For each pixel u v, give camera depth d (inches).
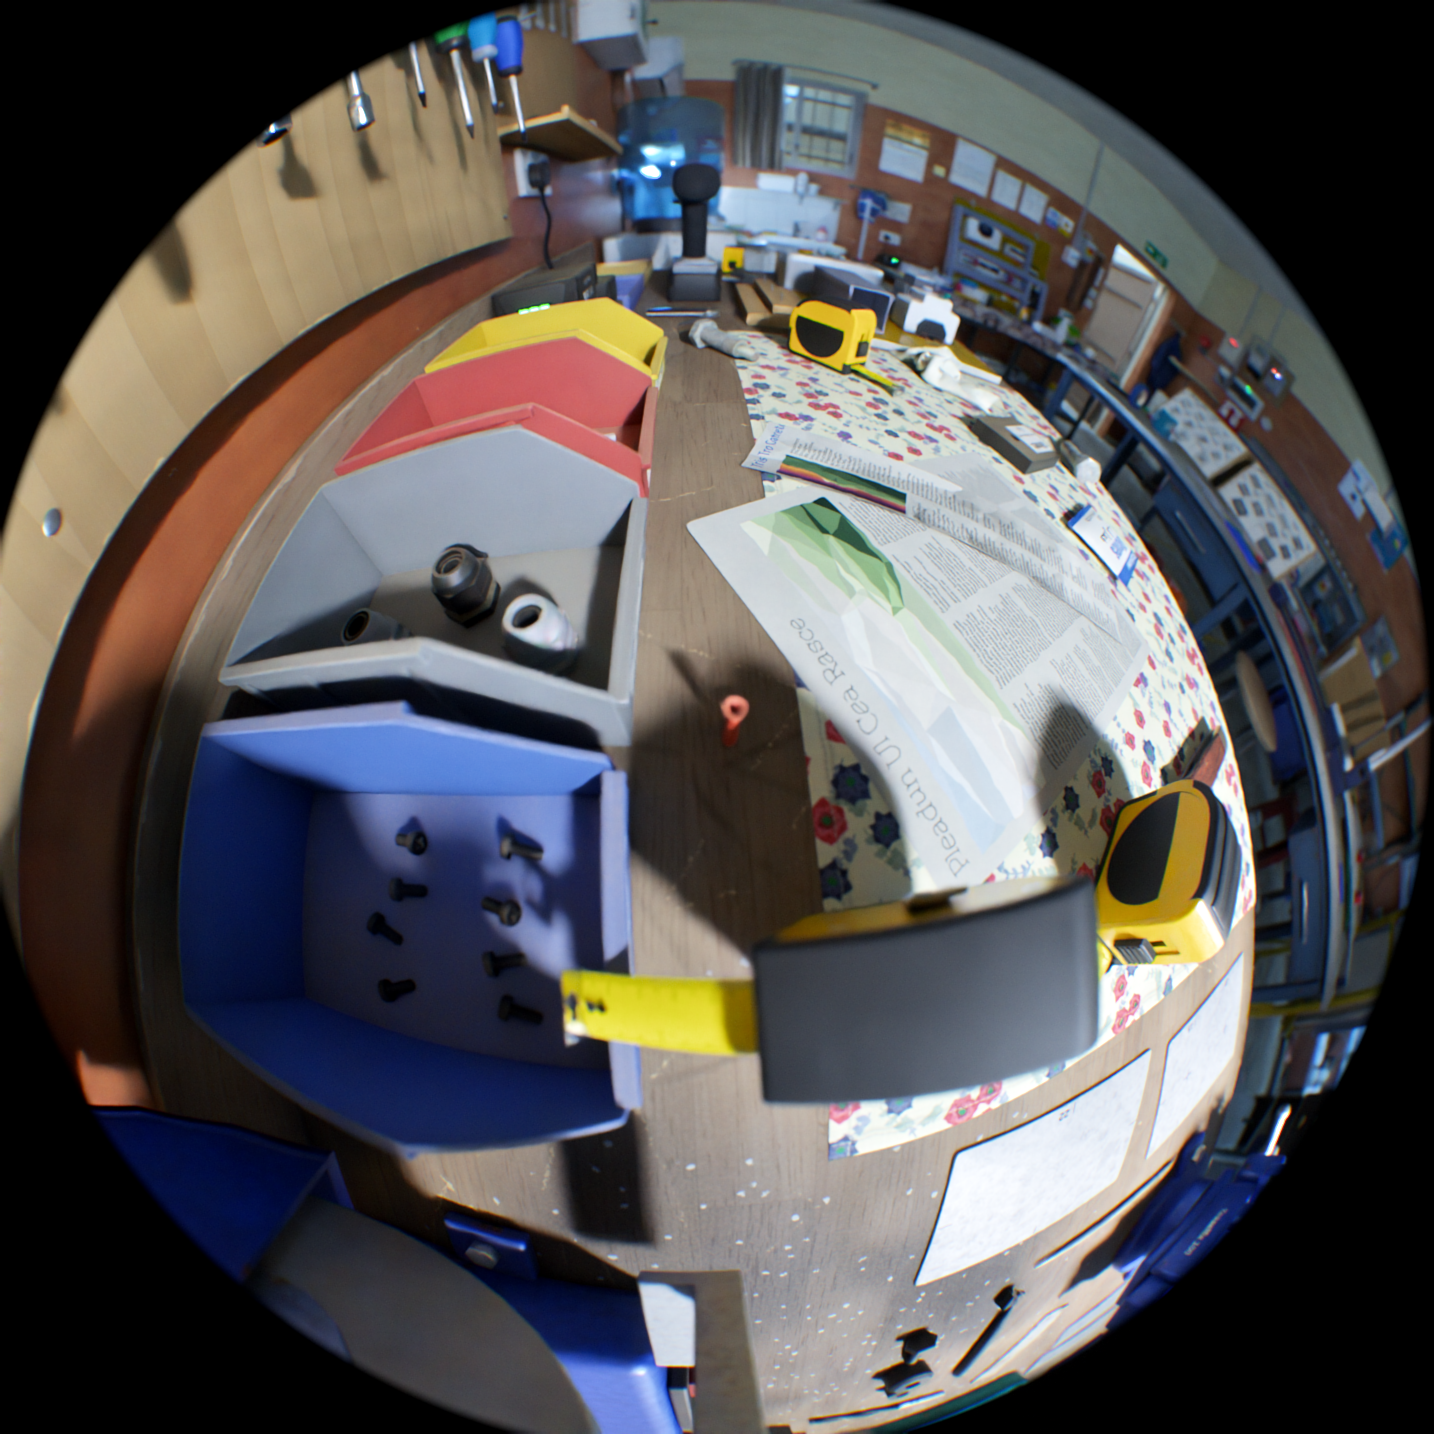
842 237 57.56
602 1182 3.60
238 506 3.97
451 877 5.28
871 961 2.66
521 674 4.23
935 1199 3.18
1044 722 6.56
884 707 6.59
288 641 4.94
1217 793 5.84
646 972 5.06
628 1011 3.56
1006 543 8.49
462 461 5.48
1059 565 8.39
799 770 6.22
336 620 6.22
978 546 8.22
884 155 29.98
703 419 10.08
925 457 9.86
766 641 7.09
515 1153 3.69
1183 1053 3.14
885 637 7.14
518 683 4.40
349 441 6.15
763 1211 3.40
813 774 6.17
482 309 9.82
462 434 5.73
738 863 5.68
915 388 12.25
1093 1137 2.95
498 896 5.23
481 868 5.37
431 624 7.02
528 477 6.04
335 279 3.05
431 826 5.56
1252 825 25.65
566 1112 3.07
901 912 3.57
